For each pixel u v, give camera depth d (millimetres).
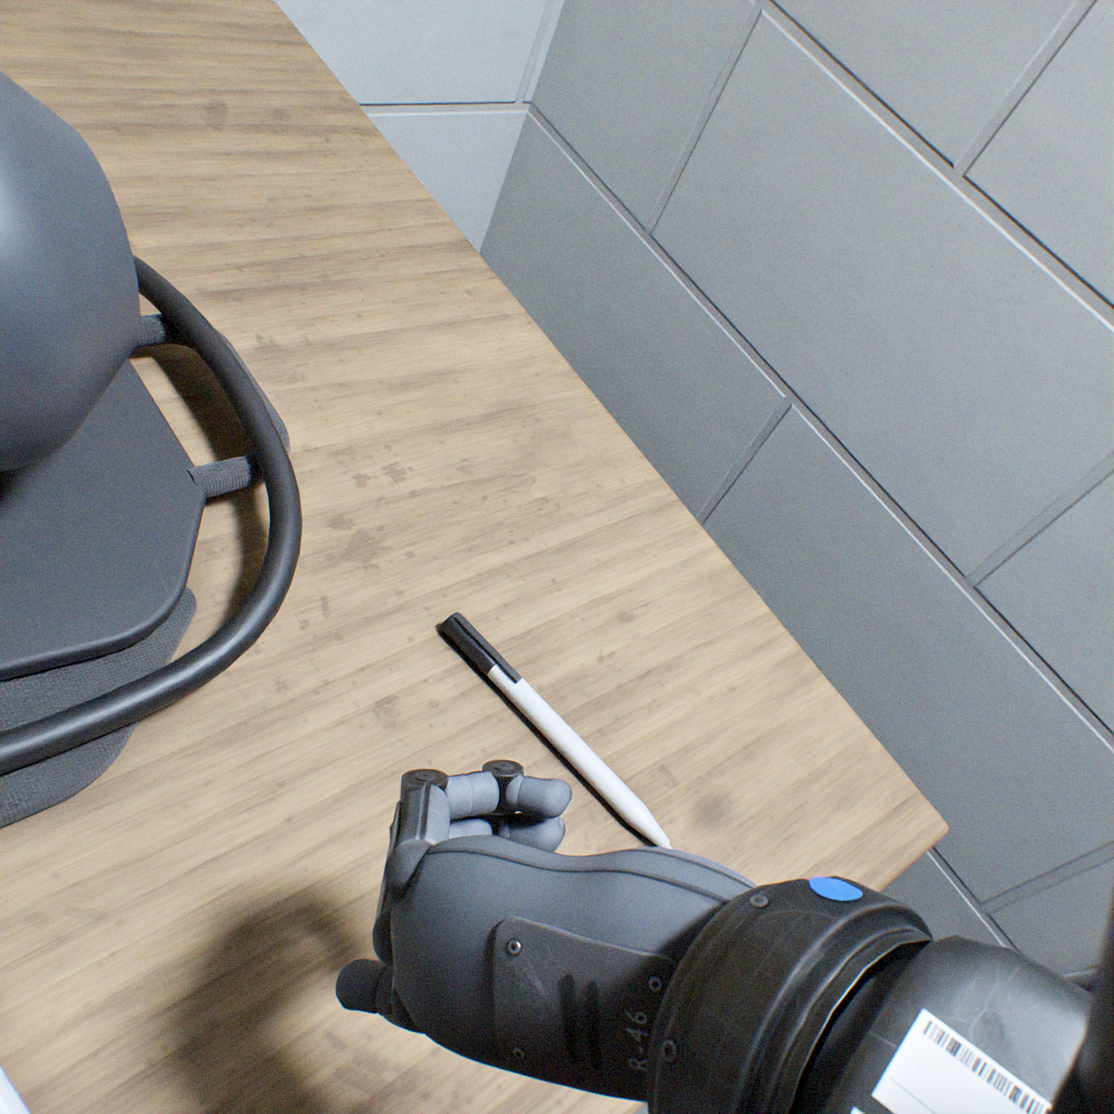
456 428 510
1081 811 714
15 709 337
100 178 313
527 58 882
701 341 852
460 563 457
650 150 833
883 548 773
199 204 543
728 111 764
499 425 523
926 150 657
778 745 460
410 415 504
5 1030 293
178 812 346
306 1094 309
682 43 778
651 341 897
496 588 456
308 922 339
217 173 564
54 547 366
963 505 711
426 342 542
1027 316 639
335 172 606
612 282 913
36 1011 298
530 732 416
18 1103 252
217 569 409
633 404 940
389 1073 320
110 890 324
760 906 177
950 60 630
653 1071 173
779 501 838
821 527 813
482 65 859
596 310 940
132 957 315
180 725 364
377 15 763
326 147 618
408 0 769
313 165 602
